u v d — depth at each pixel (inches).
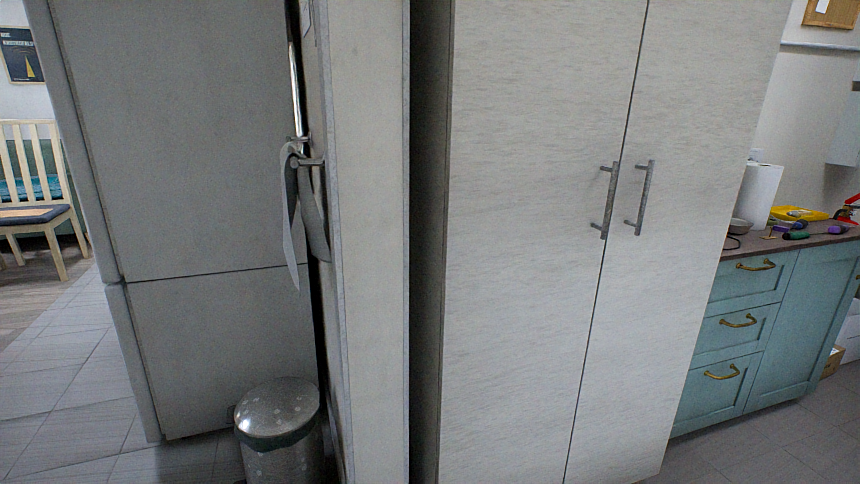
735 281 53.03
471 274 33.59
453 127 28.94
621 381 44.74
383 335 34.15
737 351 58.04
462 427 39.08
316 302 80.49
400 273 32.75
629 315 41.61
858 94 66.86
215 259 53.17
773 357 61.79
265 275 56.01
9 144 135.74
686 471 57.49
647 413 48.37
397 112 28.49
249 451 46.20
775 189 57.30
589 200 35.06
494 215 32.45
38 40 40.75
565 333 39.44
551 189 33.41
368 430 36.97
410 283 42.81
